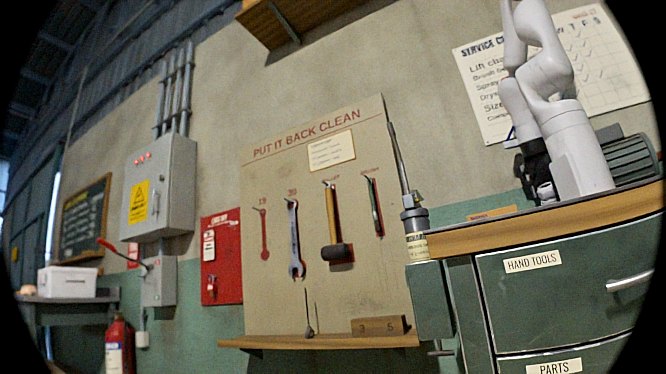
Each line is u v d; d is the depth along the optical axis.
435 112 1.085
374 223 1.021
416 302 0.601
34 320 1.298
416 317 0.594
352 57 1.331
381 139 1.122
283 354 1.156
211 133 1.701
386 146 1.106
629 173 0.552
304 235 1.190
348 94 1.294
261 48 1.664
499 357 0.353
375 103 1.171
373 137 1.141
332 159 1.204
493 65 1.008
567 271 0.337
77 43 4.160
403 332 0.836
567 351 0.315
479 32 1.067
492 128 0.967
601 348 0.294
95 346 1.877
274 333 1.153
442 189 1.011
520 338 0.345
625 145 0.565
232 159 1.560
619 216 0.318
